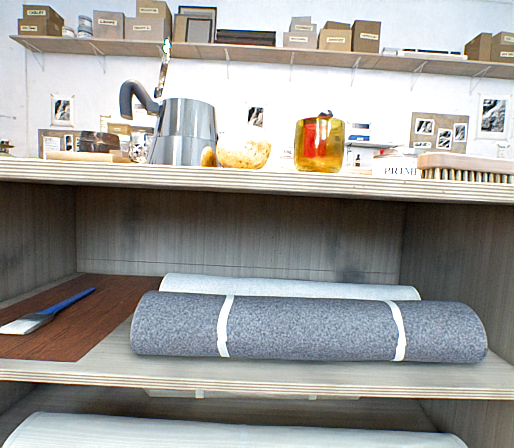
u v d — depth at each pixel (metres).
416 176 0.658
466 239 0.551
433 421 0.621
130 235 0.805
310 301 0.440
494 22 3.306
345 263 0.818
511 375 0.405
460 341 0.403
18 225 0.609
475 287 0.521
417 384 0.377
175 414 0.615
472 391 0.375
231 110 3.387
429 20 3.299
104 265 0.813
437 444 0.477
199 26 3.146
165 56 0.370
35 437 0.458
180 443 0.461
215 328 0.396
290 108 3.391
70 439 0.458
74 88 3.344
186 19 3.179
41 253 0.678
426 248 0.690
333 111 3.398
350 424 0.610
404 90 3.379
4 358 0.387
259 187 0.329
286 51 3.046
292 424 0.604
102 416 0.510
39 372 0.367
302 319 0.406
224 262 0.815
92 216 0.799
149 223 0.802
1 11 3.247
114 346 0.435
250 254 0.813
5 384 0.592
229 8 3.269
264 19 3.284
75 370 0.371
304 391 0.373
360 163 3.463
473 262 0.529
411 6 3.281
